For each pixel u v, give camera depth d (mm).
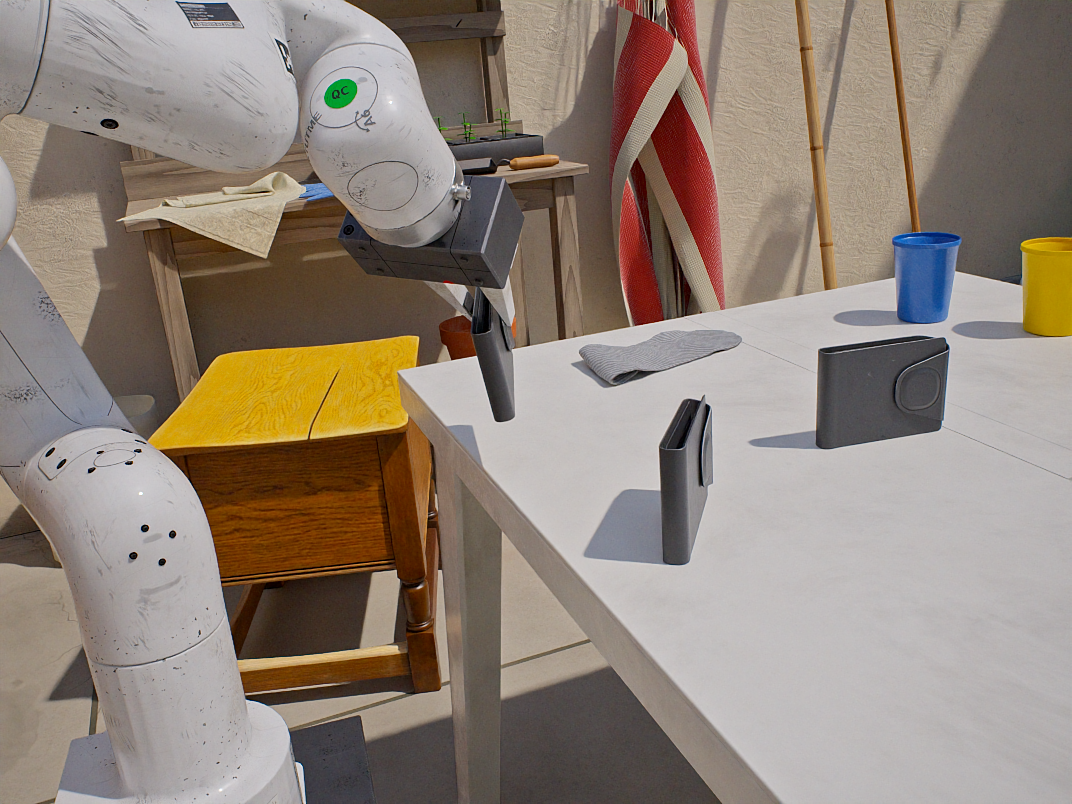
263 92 499
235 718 580
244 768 585
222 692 567
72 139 2236
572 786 1441
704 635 561
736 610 583
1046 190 3371
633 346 1092
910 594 584
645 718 1575
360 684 1726
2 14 422
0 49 426
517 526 755
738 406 909
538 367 1075
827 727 478
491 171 2170
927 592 585
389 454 1533
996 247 3362
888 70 2993
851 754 459
